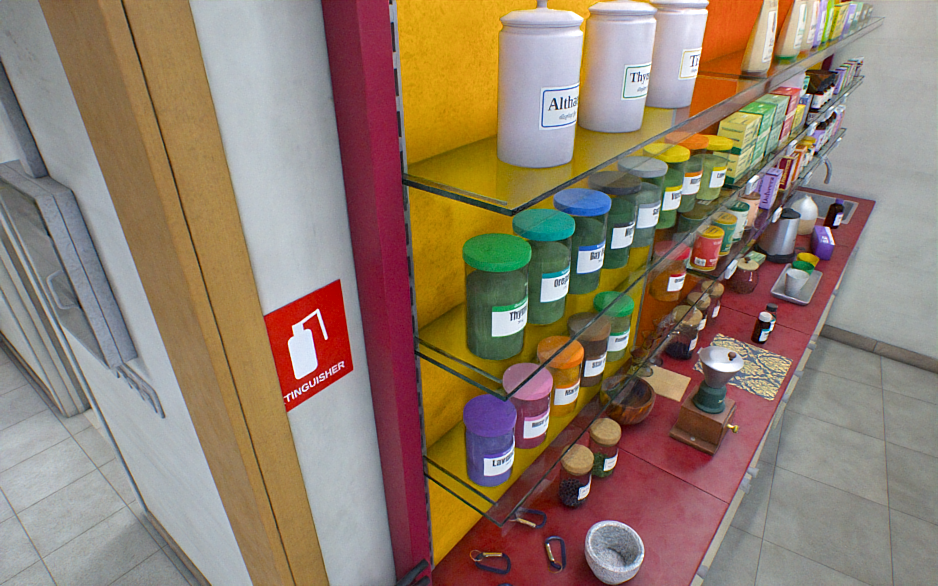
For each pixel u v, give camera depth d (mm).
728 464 1416
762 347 1845
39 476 2552
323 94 620
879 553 2171
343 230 709
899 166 2850
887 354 3235
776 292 2144
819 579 2082
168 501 1852
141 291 1024
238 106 549
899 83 2717
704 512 1293
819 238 2391
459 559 1200
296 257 665
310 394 755
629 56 792
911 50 2641
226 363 622
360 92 595
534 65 642
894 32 2654
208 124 520
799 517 2316
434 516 1107
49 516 2364
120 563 2172
